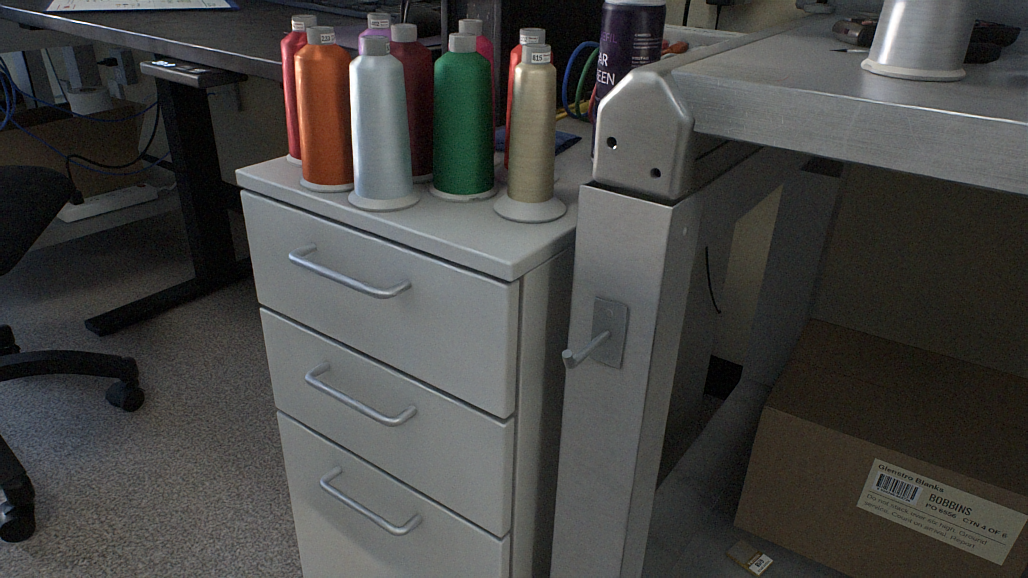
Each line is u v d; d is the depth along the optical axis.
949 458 0.781
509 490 0.692
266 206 0.732
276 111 2.087
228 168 2.347
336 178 0.687
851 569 0.878
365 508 0.789
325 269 0.658
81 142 1.868
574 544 0.720
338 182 0.689
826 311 1.345
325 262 0.708
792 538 0.908
